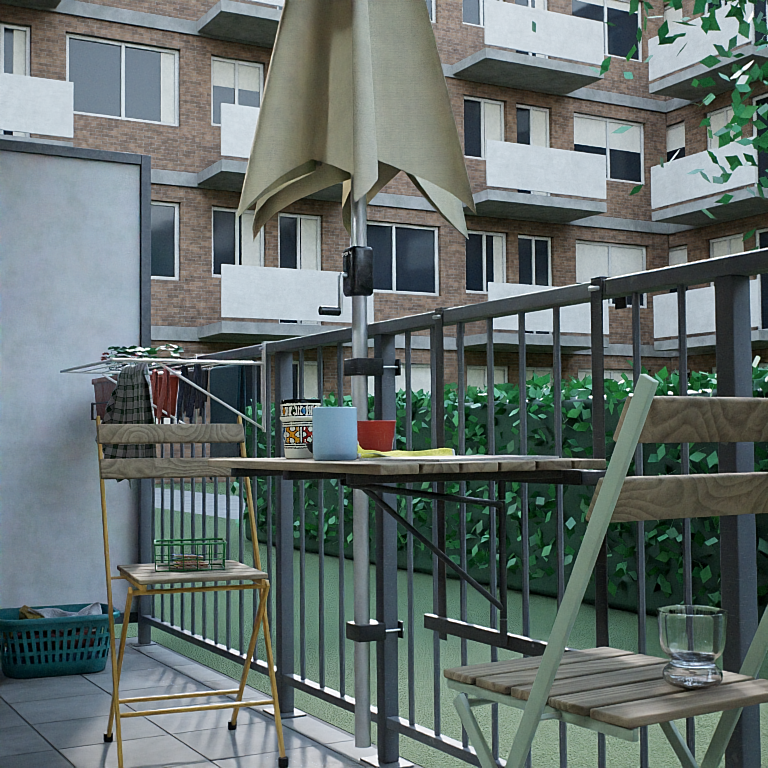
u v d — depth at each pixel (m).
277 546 3.364
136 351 4.143
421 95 2.765
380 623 2.794
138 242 4.613
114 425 3.084
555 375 2.260
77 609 4.181
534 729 1.401
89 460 4.483
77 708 3.434
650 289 2.028
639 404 1.260
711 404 1.336
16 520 4.343
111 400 3.600
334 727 3.193
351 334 2.969
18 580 4.337
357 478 1.879
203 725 3.216
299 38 2.757
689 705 1.389
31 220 4.418
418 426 6.739
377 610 2.840
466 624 2.451
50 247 4.447
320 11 2.819
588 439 5.462
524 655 2.336
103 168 4.559
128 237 4.595
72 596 4.429
